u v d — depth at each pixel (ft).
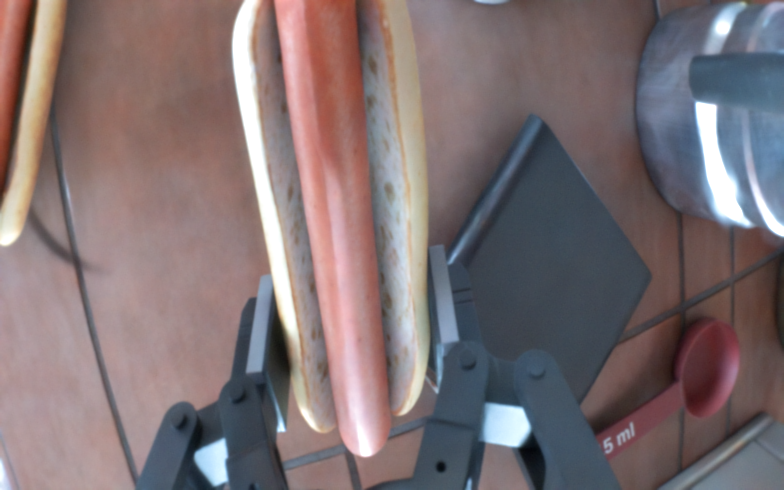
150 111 0.692
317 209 0.444
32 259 0.685
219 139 0.715
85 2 0.648
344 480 0.817
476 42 0.752
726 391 0.845
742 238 0.889
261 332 0.520
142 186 0.705
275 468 0.406
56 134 0.672
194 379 0.756
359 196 0.447
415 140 0.444
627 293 0.768
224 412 0.454
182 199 0.718
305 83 0.379
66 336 0.712
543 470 0.448
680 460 0.944
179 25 0.681
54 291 0.699
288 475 0.801
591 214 0.746
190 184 0.717
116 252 0.710
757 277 0.913
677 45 0.698
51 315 0.703
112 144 0.688
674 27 0.723
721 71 0.436
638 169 0.824
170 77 0.690
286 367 0.564
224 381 0.764
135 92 0.684
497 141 0.778
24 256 0.682
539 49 0.769
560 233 0.741
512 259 0.733
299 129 0.407
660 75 0.730
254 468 0.393
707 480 0.893
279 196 0.452
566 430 0.397
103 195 0.695
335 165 0.418
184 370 0.752
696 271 0.876
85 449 0.741
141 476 0.413
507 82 0.768
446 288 0.526
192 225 0.725
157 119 0.695
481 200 0.731
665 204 0.843
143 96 0.687
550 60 0.774
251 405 0.457
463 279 0.551
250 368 0.490
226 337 0.756
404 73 0.404
